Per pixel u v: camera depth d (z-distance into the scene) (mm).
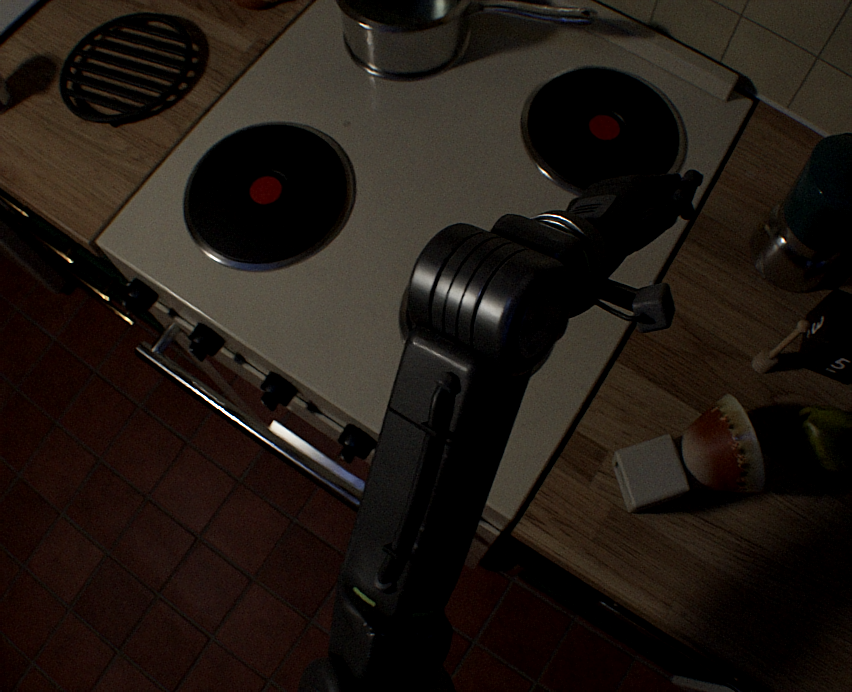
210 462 1632
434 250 386
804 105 801
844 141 619
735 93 836
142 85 842
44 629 1513
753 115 827
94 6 918
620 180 481
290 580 1543
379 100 839
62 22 911
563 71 843
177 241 785
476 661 1479
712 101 832
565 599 1305
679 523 674
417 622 438
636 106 820
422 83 846
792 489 680
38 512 1601
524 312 364
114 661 1492
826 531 665
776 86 806
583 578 681
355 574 438
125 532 1584
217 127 834
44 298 1783
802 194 638
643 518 676
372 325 746
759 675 623
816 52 729
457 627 1504
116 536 1581
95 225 798
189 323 871
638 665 1464
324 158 805
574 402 714
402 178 802
